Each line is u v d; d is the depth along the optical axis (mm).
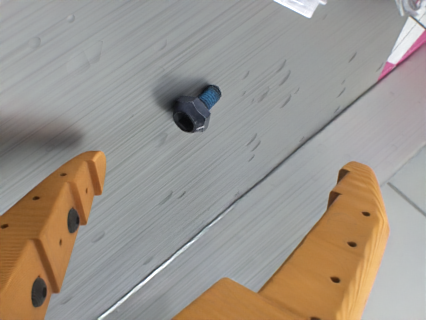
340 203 94
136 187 165
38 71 96
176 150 166
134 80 120
